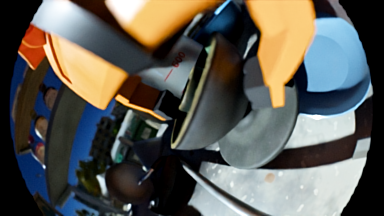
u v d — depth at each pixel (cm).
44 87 12.4
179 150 18.3
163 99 7.8
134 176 22.0
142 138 229.4
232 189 7.0
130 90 6.9
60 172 12.8
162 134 32.7
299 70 5.8
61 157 14.5
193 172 9.6
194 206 8.8
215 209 6.9
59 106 12.3
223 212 6.1
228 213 5.8
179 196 11.6
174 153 17.4
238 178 7.2
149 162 23.9
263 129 5.7
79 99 20.6
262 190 5.1
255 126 6.4
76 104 19.7
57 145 12.7
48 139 9.2
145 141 27.0
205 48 8.1
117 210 25.0
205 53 8.7
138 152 25.0
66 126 16.7
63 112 14.4
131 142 25.8
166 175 11.5
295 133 5.1
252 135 6.4
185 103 6.4
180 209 9.9
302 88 5.3
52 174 8.4
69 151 19.5
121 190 18.7
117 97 6.8
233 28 16.9
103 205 22.7
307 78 5.0
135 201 17.5
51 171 8.3
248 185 6.2
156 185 18.8
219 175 9.0
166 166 12.1
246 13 22.2
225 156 8.7
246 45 15.5
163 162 13.0
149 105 7.7
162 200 9.7
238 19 15.8
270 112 5.5
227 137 9.4
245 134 7.1
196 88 6.0
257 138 5.9
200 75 6.2
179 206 10.4
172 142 7.0
